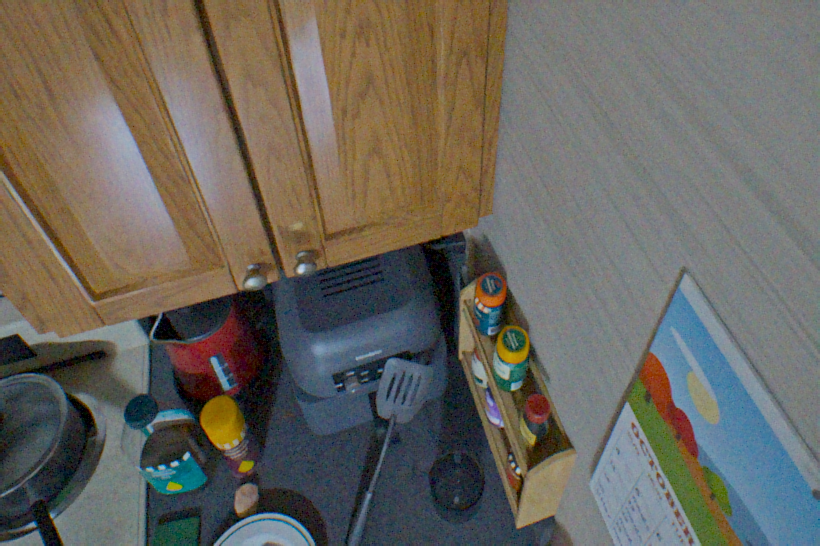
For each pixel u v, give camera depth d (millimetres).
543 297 802
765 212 369
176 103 627
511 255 904
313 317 996
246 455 1054
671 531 563
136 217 709
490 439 1030
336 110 700
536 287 821
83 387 1206
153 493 1077
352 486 1088
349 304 1011
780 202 356
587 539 834
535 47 657
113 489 1081
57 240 701
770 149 355
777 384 391
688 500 521
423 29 675
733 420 435
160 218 721
